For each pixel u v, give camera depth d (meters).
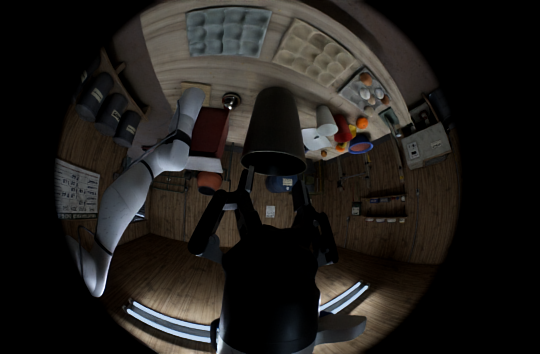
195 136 0.439
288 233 0.094
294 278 0.067
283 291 0.053
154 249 1.322
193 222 2.282
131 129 0.926
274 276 0.066
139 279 0.504
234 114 0.540
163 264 1.047
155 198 2.114
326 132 0.456
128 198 0.135
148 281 0.571
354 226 1.955
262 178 2.858
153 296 0.410
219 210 0.089
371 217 1.440
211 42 0.166
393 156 1.212
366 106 0.308
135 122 0.972
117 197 0.110
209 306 0.614
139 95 0.854
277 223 2.750
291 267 0.073
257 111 0.332
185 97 0.320
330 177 2.990
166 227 2.071
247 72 0.302
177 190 2.310
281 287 0.059
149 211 1.985
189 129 0.337
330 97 0.358
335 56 0.170
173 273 0.955
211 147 0.449
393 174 1.217
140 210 7.137
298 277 0.068
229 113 0.532
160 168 0.296
